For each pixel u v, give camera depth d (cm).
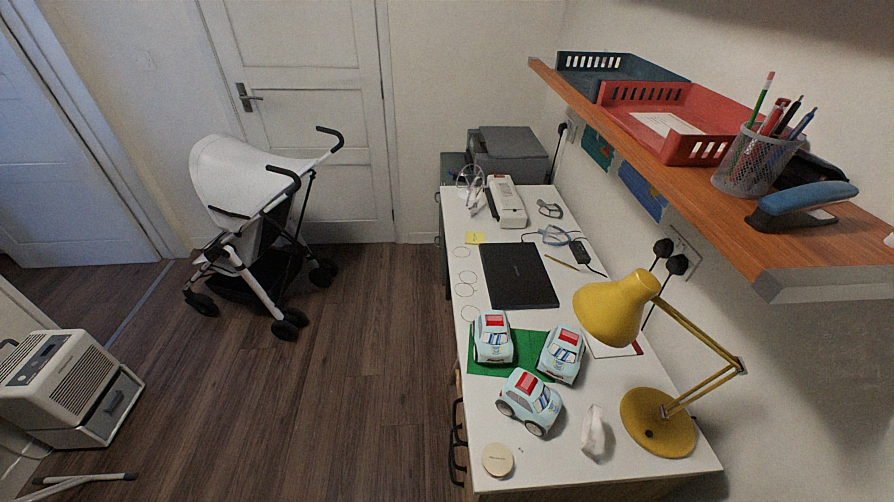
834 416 59.4
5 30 142.9
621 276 123.5
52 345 125.9
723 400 82.1
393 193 223.0
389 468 141.4
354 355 180.6
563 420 84.2
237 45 165.5
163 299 204.5
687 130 76.2
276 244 242.2
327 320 197.0
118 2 150.1
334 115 190.9
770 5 68.4
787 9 65.2
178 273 221.1
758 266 43.4
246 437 148.4
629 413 84.1
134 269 222.5
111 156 183.6
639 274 58.7
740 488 77.9
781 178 58.3
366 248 245.8
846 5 56.0
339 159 206.4
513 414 82.0
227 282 195.4
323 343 185.4
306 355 179.6
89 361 134.1
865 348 54.9
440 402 163.1
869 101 53.6
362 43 168.2
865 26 53.7
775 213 46.5
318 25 163.1
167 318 194.2
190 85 174.0
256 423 153.0
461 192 162.6
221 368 172.3
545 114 193.0
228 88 176.6
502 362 92.9
